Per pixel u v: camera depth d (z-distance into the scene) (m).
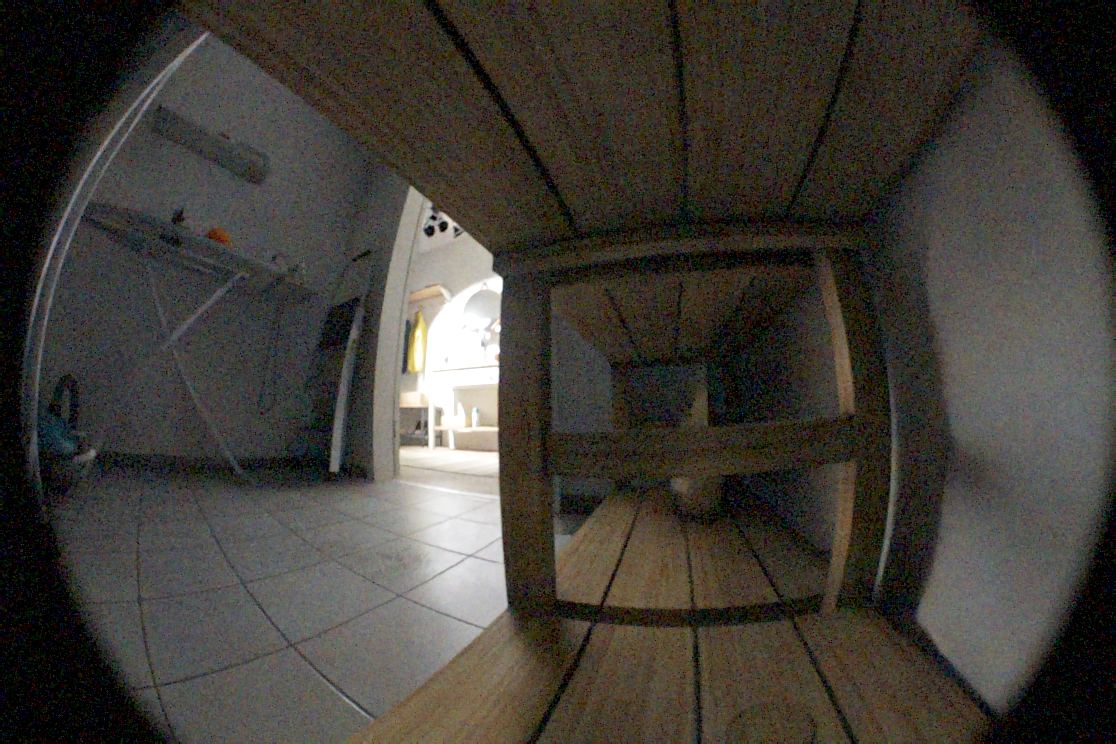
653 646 0.178
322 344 1.292
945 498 0.103
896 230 0.147
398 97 0.097
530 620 0.222
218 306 0.781
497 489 1.208
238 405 0.894
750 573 0.268
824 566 0.232
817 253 0.221
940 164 0.072
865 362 0.186
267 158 0.765
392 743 0.064
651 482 0.852
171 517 0.250
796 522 0.390
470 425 2.831
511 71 0.096
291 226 1.130
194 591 0.134
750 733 0.071
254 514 0.485
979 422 0.080
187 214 0.513
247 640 0.129
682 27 0.069
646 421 0.882
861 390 0.185
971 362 0.088
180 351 0.596
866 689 0.060
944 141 0.059
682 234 0.223
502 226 0.230
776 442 0.208
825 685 0.085
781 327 0.473
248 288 0.885
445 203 0.192
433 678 0.130
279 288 0.974
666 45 0.080
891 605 0.124
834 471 0.291
